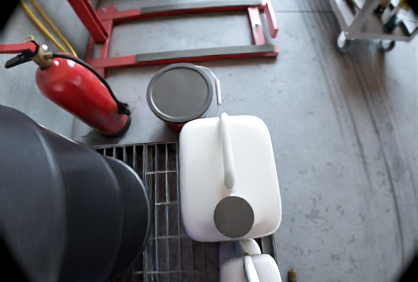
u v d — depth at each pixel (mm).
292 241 716
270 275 342
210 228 346
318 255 698
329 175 787
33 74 650
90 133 859
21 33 579
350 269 676
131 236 474
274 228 355
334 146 823
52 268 217
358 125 850
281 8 1067
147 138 847
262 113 874
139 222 524
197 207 359
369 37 829
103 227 349
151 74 944
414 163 791
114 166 516
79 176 320
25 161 216
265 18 1043
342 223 729
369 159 803
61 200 250
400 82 917
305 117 865
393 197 751
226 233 309
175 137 847
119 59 940
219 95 693
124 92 918
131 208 485
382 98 890
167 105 667
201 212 355
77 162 339
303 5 1075
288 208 753
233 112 877
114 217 394
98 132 821
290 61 955
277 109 878
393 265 667
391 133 836
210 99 668
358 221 729
